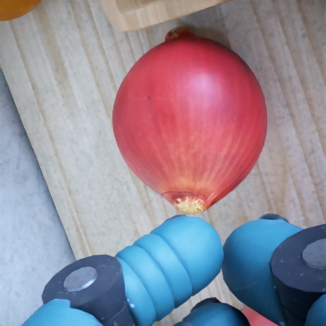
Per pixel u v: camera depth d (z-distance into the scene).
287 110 0.254
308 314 0.085
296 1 0.233
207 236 0.101
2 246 0.317
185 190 0.210
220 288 0.315
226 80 0.208
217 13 0.252
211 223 0.300
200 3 0.208
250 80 0.217
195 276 0.098
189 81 0.206
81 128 0.318
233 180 0.215
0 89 0.334
